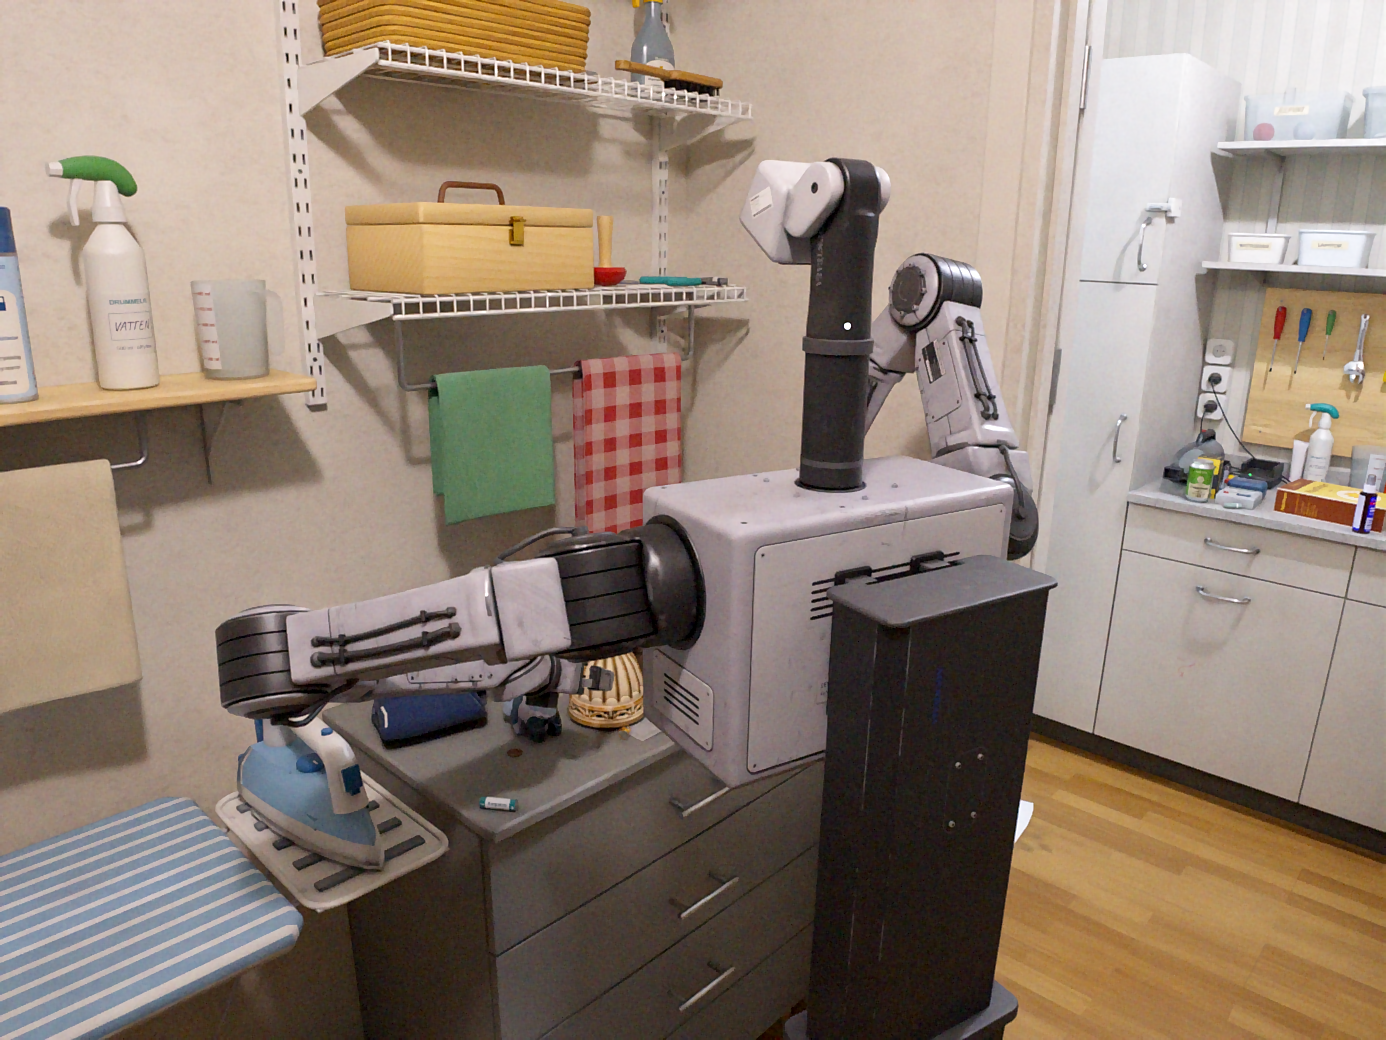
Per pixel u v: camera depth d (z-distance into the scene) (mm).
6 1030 825
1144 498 2727
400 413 1485
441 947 1365
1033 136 1359
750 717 826
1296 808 2675
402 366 1301
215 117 1197
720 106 1610
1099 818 2723
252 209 1256
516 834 1242
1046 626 3040
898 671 749
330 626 806
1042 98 1339
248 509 1338
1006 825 875
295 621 809
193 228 1207
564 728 1445
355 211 1286
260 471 1340
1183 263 2737
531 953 1309
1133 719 2898
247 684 791
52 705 1196
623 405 1604
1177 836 2635
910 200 1515
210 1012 1444
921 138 1480
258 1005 1504
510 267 1310
